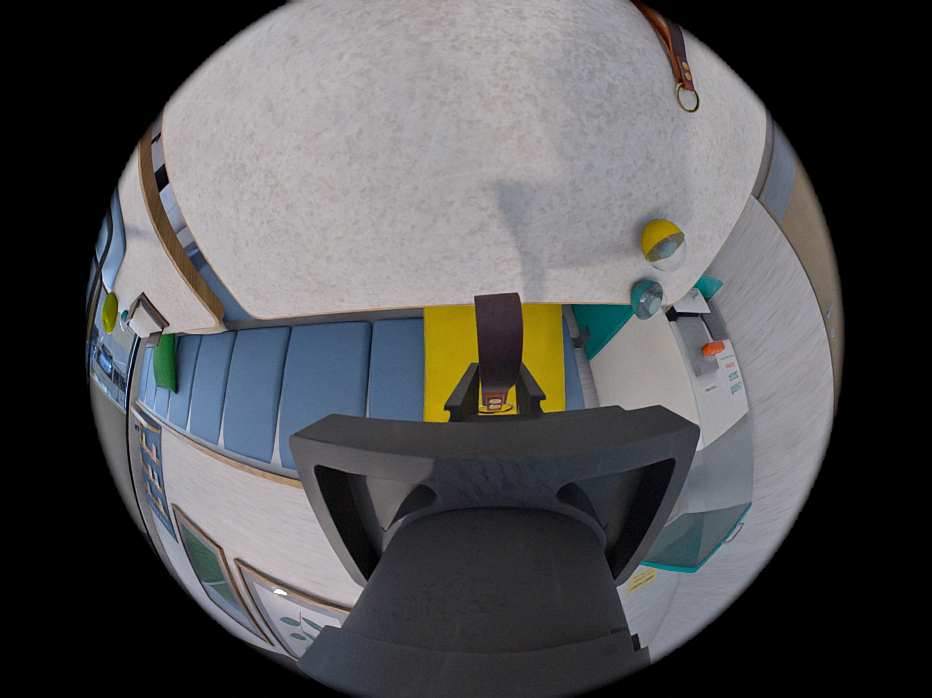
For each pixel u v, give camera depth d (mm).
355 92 78
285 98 62
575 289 254
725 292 461
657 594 260
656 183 131
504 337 95
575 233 188
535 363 559
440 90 88
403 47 56
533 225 182
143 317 132
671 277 234
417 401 625
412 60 66
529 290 252
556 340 583
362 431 54
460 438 51
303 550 414
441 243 194
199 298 186
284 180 117
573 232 187
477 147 125
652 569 360
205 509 343
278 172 109
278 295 218
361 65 61
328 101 78
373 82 75
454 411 69
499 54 64
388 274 218
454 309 556
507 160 133
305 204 140
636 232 181
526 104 96
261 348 650
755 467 220
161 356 439
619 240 192
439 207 164
